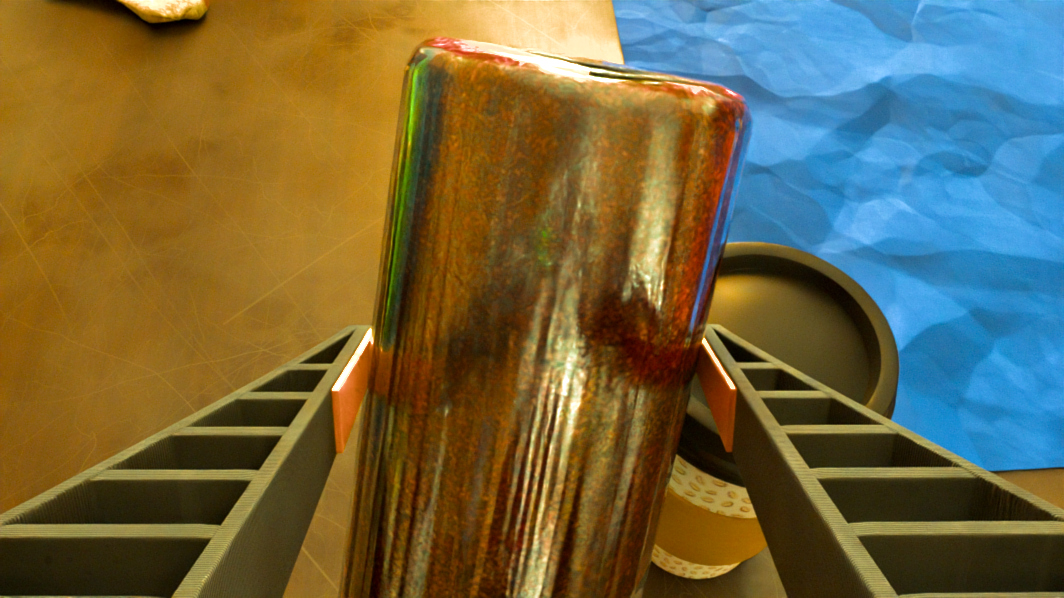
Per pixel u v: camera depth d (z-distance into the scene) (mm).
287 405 132
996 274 368
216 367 328
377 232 370
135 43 437
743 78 437
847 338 213
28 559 93
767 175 398
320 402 130
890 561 94
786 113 423
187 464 120
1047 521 95
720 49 450
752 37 457
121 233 364
